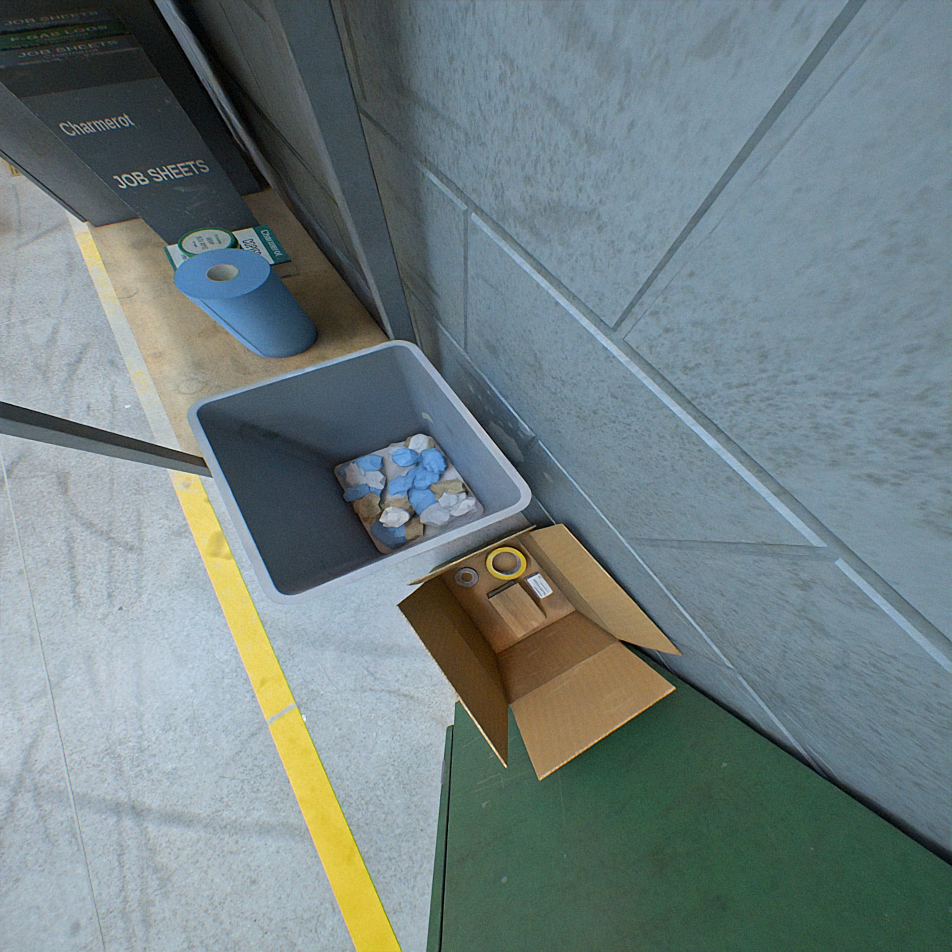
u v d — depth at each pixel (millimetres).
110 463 863
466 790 439
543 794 386
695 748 364
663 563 331
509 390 410
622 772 372
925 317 96
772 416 151
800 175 101
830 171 95
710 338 154
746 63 97
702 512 232
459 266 329
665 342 177
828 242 104
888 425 118
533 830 348
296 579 329
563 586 690
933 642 151
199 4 599
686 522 255
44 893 570
